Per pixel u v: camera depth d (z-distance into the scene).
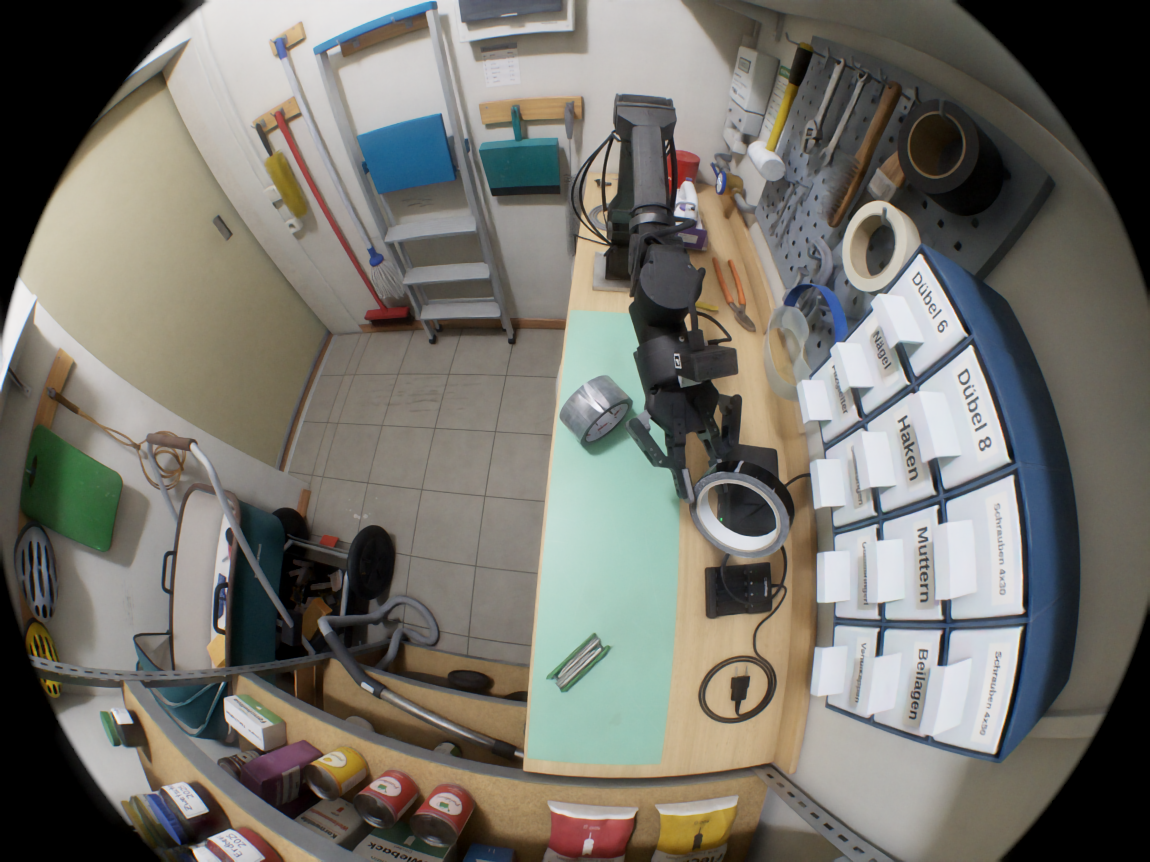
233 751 0.429
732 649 0.494
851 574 0.235
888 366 0.206
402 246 1.188
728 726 0.444
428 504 1.474
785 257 0.574
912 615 0.155
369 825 0.320
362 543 1.140
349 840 0.248
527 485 1.502
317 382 1.717
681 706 0.463
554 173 0.931
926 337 0.162
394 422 1.615
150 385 0.662
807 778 0.320
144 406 0.537
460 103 0.700
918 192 0.207
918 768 0.147
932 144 0.134
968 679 0.088
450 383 1.684
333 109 0.553
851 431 0.260
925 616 0.143
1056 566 0.064
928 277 0.148
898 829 0.109
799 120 0.392
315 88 0.494
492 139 0.842
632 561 0.549
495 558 1.395
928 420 0.149
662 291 0.294
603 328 0.708
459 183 1.004
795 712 0.408
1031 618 0.059
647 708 0.464
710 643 0.499
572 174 0.979
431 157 0.811
